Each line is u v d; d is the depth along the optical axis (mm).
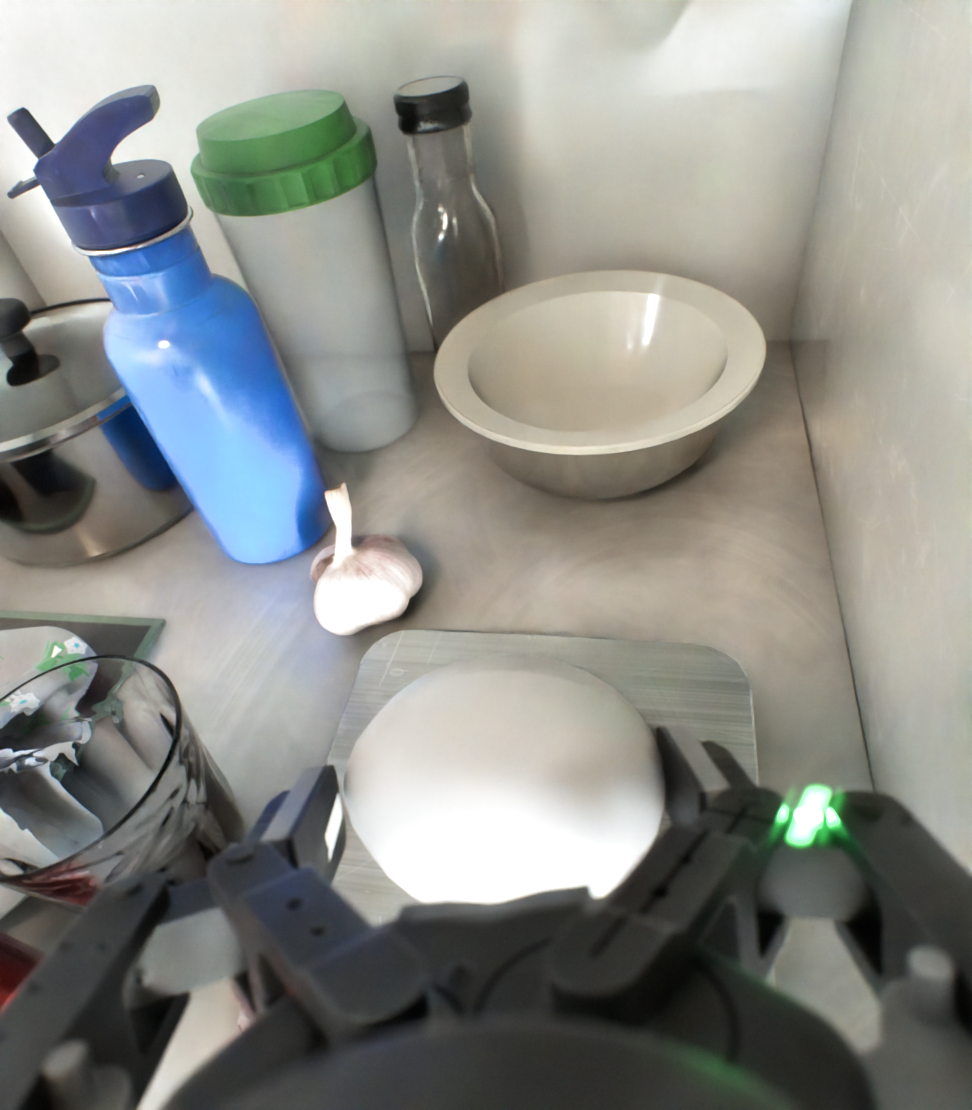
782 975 243
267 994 113
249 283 530
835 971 241
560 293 433
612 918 94
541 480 368
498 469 442
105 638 384
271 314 546
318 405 516
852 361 334
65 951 114
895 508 269
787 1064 79
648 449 341
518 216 463
